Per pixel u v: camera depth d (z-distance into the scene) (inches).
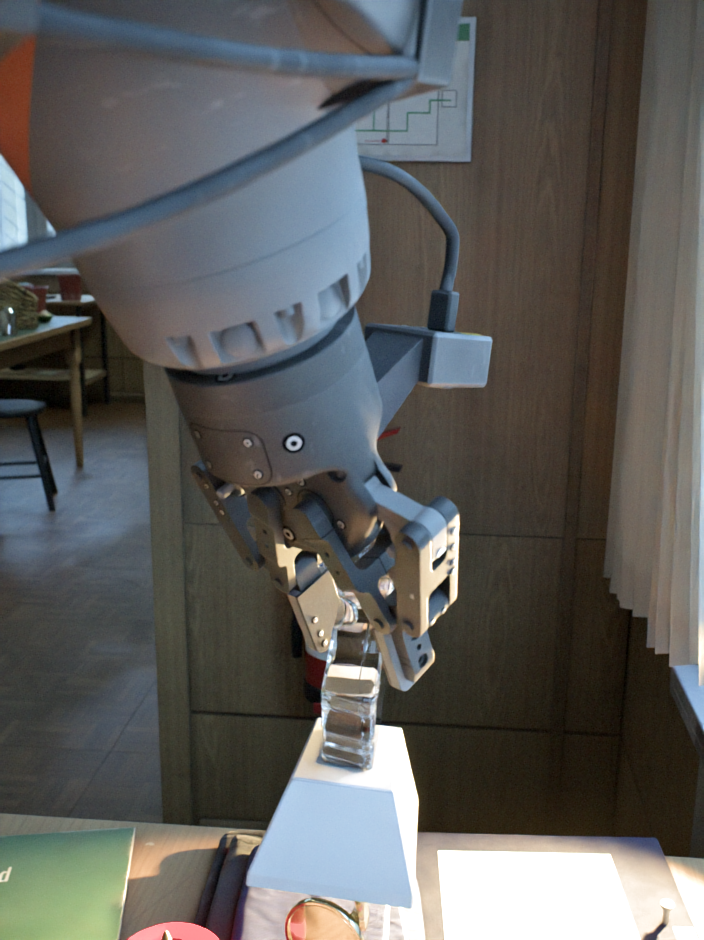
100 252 12.21
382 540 16.48
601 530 72.33
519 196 67.17
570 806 77.96
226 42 7.87
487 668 75.75
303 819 17.48
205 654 77.49
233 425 13.94
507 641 75.08
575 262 67.91
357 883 17.23
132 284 12.34
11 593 134.97
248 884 17.34
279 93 10.96
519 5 64.31
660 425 41.58
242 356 13.05
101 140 10.95
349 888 17.22
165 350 13.00
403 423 71.65
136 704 105.15
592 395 70.01
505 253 68.16
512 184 67.03
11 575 141.60
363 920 25.75
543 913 32.79
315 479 15.14
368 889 17.20
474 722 76.93
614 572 46.51
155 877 34.50
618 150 65.94
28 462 179.70
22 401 176.00
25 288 188.45
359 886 17.22
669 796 59.61
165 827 37.30
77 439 200.55
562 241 67.65
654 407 41.51
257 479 14.42
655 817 63.21
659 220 39.88
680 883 34.57
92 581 139.76
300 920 26.29
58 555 150.06
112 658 115.85
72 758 94.64
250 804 80.39
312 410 13.92
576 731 76.70
